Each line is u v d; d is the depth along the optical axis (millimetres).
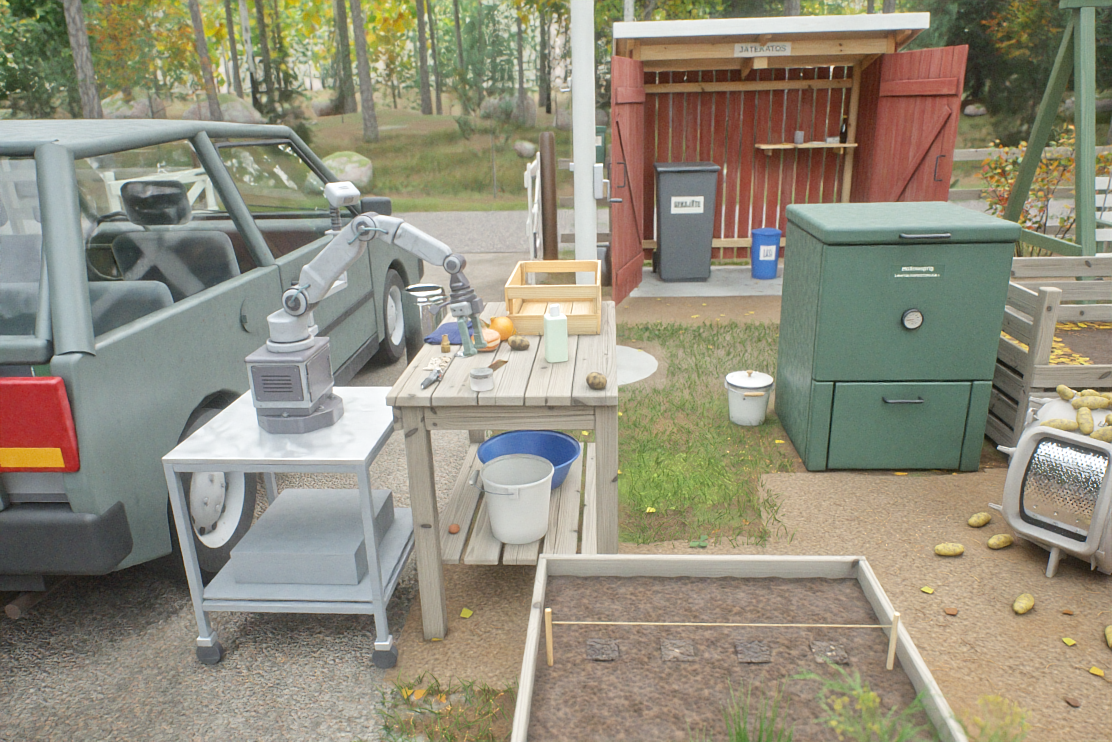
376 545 2062
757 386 3648
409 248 1967
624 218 5759
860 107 6655
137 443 2117
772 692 1551
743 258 7250
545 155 6893
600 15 20185
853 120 6748
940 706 1436
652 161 7005
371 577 2082
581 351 2339
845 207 3422
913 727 1458
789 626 1744
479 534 2392
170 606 2482
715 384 4232
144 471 2148
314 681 2139
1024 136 15557
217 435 2135
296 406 2116
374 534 2045
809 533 2801
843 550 2690
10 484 2023
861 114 6630
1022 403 3167
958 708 1986
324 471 1987
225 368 2605
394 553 2334
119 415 2041
